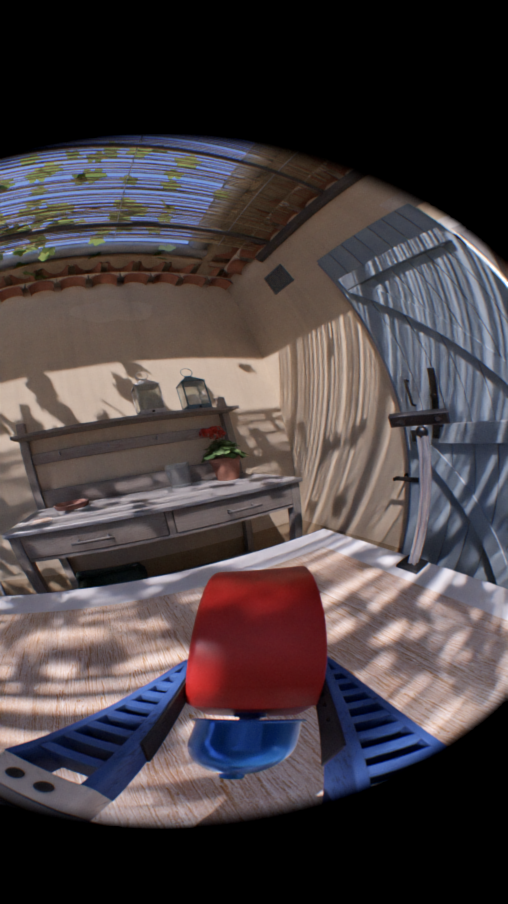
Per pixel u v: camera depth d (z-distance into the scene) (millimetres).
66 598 504
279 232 485
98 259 835
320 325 829
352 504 1078
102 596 506
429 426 522
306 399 1191
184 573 576
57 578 1264
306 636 56
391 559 377
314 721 89
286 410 1391
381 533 899
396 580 302
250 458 1428
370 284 399
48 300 1049
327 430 1128
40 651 296
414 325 376
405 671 101
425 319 311
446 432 459
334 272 487
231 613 77
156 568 1380
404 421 293
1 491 1157
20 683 202
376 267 295
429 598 208
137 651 300
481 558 331
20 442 1109
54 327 1097
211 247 783
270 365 1347
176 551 1394
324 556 497
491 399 245
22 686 196
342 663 174
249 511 895
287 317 988
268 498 907
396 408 686
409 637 157
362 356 722
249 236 580
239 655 59
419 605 207
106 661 276
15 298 991
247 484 977
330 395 1015
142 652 296
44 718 132
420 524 305
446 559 494
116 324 1171
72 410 1193
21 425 1100
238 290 1185
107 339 1175
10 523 1183
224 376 1341
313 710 109
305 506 1472
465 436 387
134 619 399
